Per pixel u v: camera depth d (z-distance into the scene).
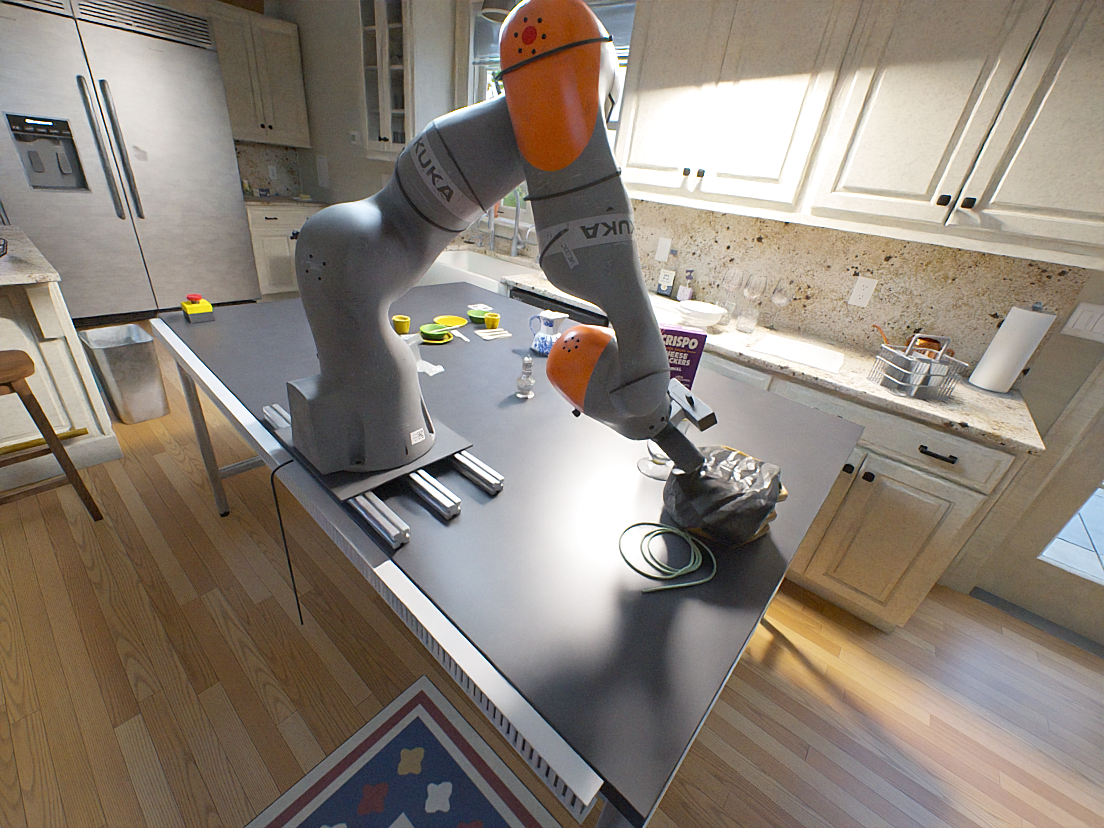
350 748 1.205
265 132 3.948
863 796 1.249
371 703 1.315
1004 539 1.848
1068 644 1.805
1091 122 1.203
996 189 1.355
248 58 3.673
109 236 3.204
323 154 4.214
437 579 0.680
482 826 1.094
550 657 0.591
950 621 1.841
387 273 0.711
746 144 1.730
